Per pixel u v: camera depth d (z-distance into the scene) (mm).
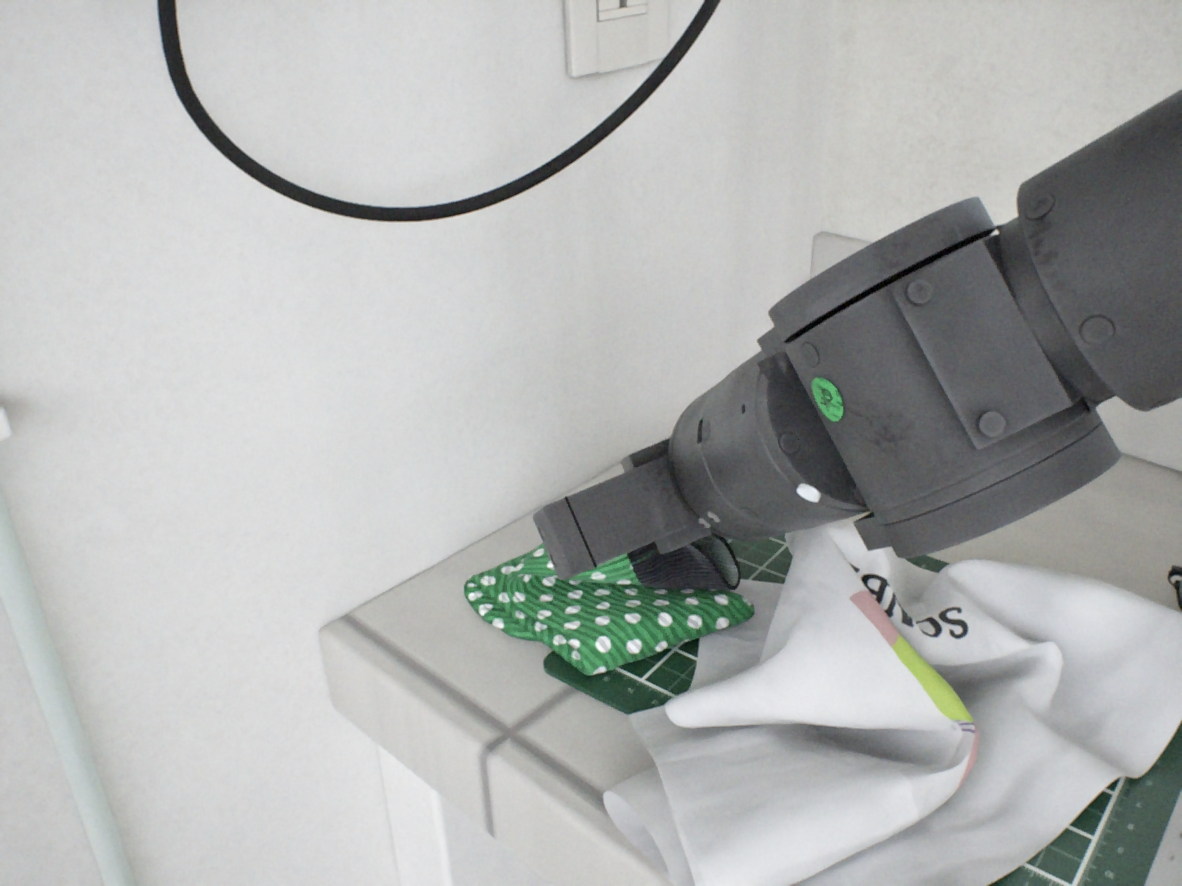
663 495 376
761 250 676
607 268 575
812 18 640
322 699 521
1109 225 210
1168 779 400
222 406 432
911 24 626
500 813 437
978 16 597
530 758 425
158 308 400
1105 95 566
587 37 505
